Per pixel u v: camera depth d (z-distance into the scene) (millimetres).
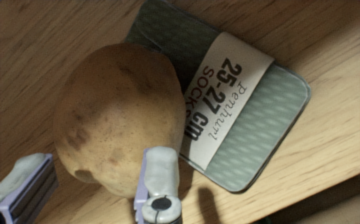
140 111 167
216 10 233
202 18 237
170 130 180
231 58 207
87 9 273
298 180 223
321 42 210
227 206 244
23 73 307
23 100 310
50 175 136
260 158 209
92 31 274
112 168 170
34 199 123
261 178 232
